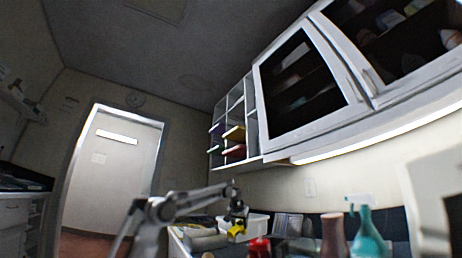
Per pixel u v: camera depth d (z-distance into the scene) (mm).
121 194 2013
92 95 1334
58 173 838
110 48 1111
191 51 1285
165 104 1958
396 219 306
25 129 688
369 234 218
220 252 509
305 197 723
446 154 96
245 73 1569
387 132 365
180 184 1645
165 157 1674
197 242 513
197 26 1050
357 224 430
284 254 420
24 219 354
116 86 1580
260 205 991
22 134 653
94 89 1370
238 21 1019
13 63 417
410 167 146
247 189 1162
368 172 484
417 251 100
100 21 832
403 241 247
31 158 675
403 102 261
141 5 813
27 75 607
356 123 384
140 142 2620
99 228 1522
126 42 1092
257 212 968
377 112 329
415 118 281
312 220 619
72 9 640
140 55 1260
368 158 502
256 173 1142
